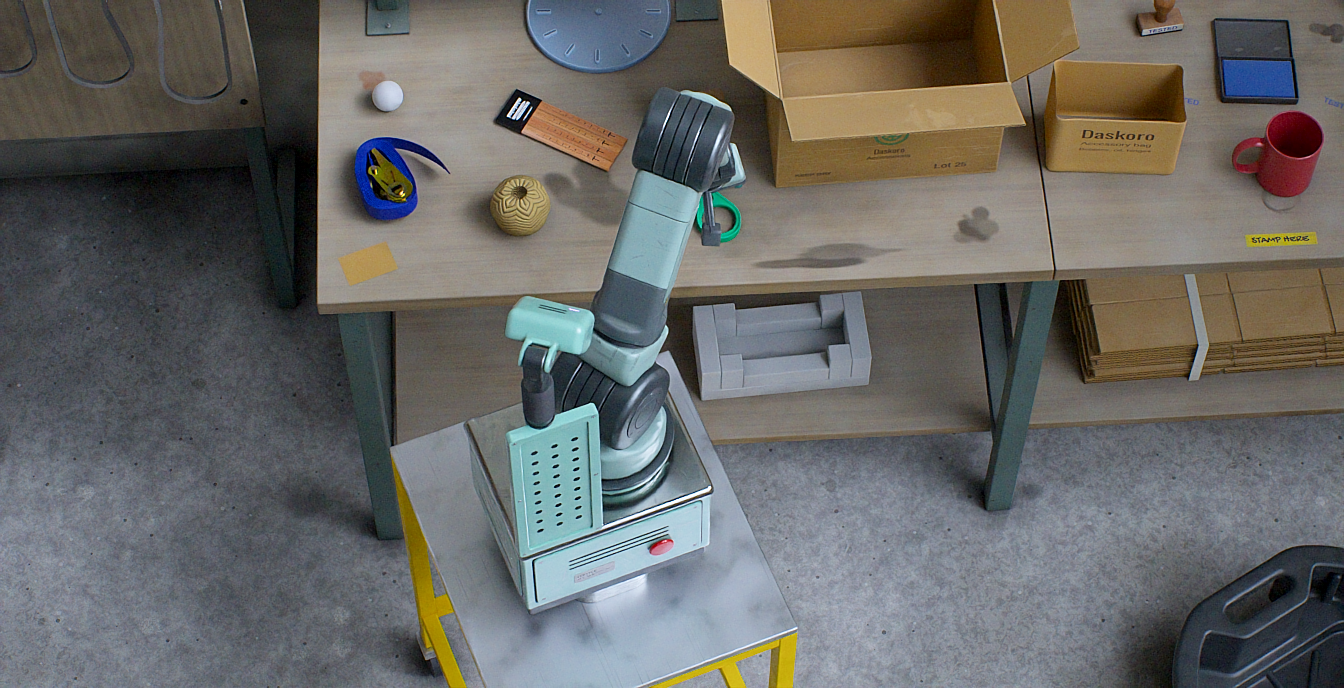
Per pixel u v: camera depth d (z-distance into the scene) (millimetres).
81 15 4252
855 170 4175
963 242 4154
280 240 4823
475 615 3962
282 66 4901
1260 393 4701
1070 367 4723
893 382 4709
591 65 4294
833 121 3954
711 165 3443
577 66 4286
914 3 4231
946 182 4203
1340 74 4300
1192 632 4541
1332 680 4672
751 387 4671
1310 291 4669
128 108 4457
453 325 4756
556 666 3926
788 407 4686
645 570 3926
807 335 4716
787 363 4651
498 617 3961
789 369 4646
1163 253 4146
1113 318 4642
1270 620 4551
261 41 4839
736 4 4021
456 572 3993
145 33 4299
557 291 4112
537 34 4321
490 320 4761
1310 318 4644
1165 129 4114
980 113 3958
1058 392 4701
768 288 4132
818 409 4684
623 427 3643
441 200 4184
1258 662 4652
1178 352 4646
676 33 4327
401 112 4257
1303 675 4677
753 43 4017
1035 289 4234
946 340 4747
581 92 4275
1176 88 4191
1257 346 4650
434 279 4120
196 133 5051
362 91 4275
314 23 4806
